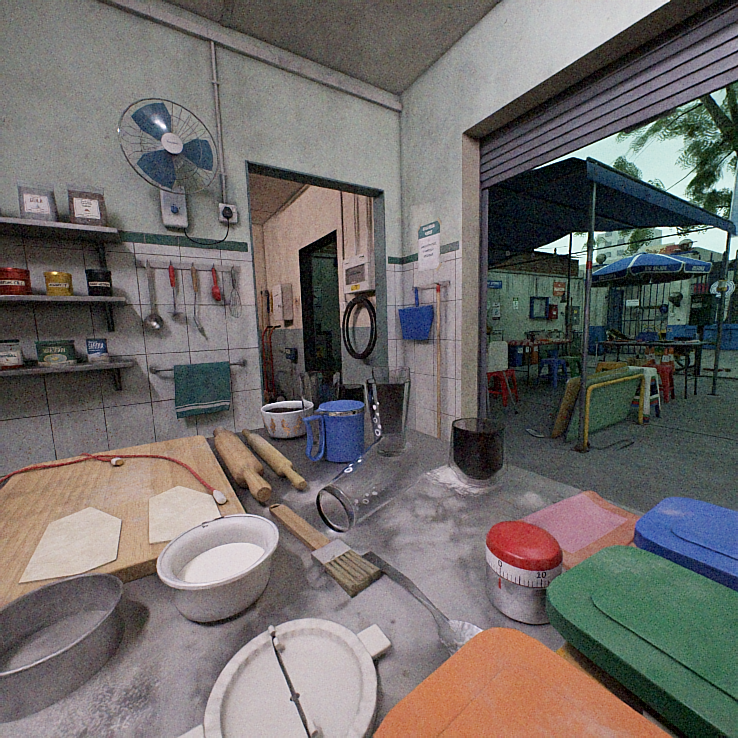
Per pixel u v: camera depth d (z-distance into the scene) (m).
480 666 0.183
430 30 1.887
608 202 3.841
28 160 1.475
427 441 0.736
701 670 0.176
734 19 1.200
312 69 2.053
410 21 1.826
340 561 0.354
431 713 0.161
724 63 1.248
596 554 0.266
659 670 0.178
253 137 1.942
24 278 1.389
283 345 5.020
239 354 2.008
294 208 4.196
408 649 0.267
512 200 4.089
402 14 1.784
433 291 2.317
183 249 1.810
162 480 0.543
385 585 0.333
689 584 0.234
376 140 2.358
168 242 1.772
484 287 2.244
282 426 0.757
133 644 0.279
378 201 2.473
